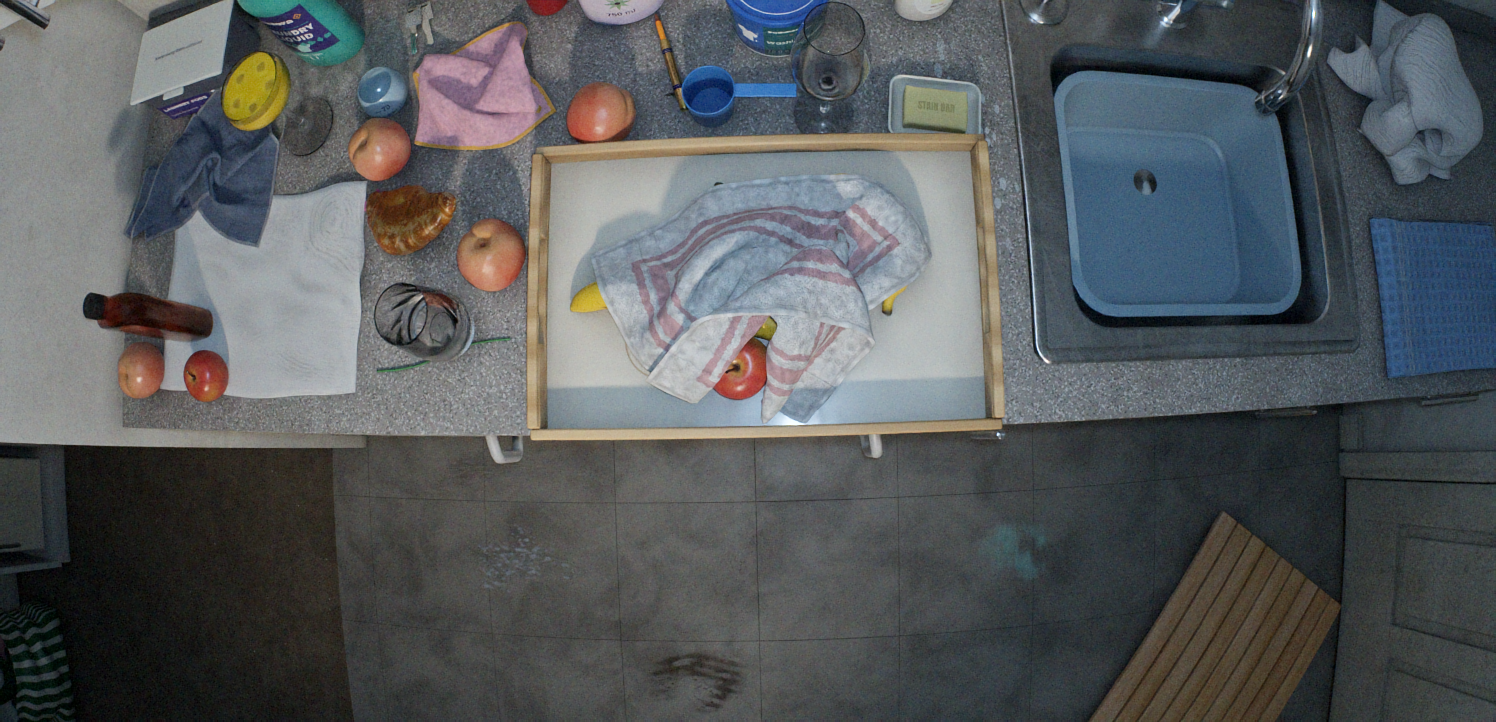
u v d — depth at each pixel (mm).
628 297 878
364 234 976
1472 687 1184
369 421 953
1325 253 956
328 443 1664
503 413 952
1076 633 1785
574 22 998
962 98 957
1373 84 936
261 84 842
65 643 1799
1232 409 939
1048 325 950
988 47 987
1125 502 1813
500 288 925
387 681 1793
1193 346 944
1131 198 1146
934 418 915
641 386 923
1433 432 1432
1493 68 985
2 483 1567
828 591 1805
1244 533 1760
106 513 1839
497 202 976
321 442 1632
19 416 743
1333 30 989
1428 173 939
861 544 1815
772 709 1780
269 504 1839
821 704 1780
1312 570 1783
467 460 1844
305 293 969
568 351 928
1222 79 1039
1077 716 1764
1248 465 1814
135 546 1830
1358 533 1718
